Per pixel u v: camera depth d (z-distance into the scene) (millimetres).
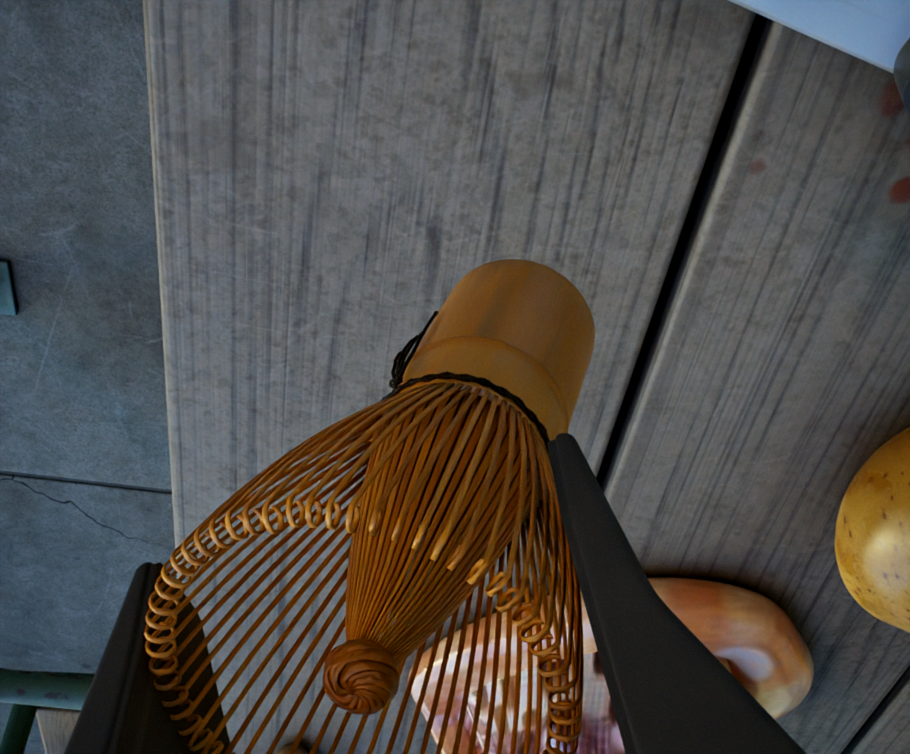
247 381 376
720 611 428
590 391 373
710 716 108
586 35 286
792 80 293
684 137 305
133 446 1553
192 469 408
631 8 280
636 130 304
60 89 1171
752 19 282
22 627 1880
